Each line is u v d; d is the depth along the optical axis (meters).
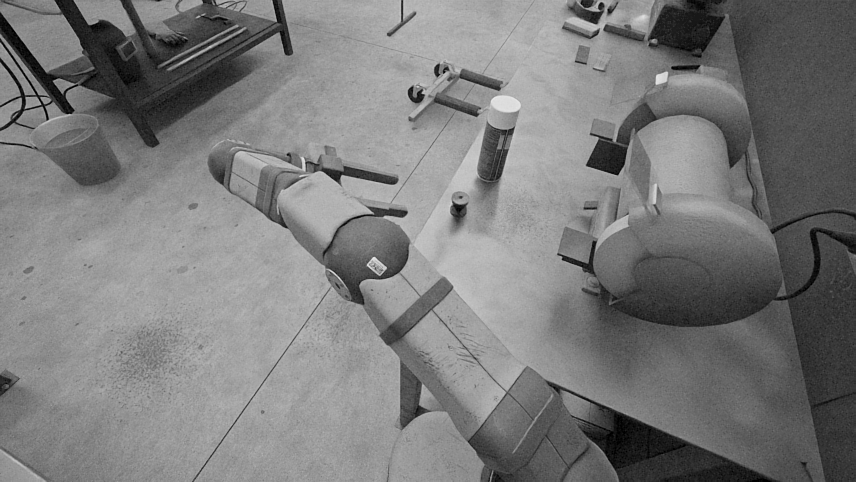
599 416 1.117
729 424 0.569
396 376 1.475
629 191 0.605
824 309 0.631
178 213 1.937
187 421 1.338
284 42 2.954
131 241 1.813
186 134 2.340
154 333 1.533
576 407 1.130
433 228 0.783
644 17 1.565
